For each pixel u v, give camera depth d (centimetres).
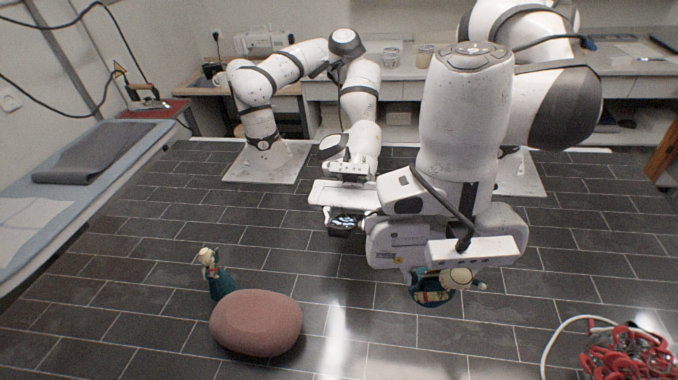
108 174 138.1
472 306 83.5
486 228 41.7
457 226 39.8
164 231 111.3
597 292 84.0
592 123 36.8
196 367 77.1
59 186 134.2
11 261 105.4
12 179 145.2
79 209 122.7
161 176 135.2
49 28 136.1
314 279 92.8
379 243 43.3
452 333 78.8
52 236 113.5
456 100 32.4
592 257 91.8
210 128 289.6
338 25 241.5
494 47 33.2
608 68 180.8
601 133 218.1
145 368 77.8
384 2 227.4
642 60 185.5
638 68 178.2
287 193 121.5
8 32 141.0
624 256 91.3
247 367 76.3
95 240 110.4
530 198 110.7
